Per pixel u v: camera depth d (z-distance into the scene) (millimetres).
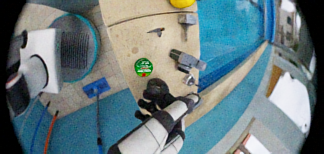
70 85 805
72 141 559
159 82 267
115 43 200
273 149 232
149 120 98
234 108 659
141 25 207
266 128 374
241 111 609
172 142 97
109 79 1045
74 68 583
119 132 687
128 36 207
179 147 99
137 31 211
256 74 915
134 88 285
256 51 935
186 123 600
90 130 702
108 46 872
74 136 617
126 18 184
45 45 149
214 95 603
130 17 187
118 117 827
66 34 426
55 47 195
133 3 170
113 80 1076
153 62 273
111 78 1052
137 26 204
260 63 1101
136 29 207
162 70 301
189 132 610
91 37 559
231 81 679
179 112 115
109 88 1061
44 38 134
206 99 563
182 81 362
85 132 677
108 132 688
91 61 644
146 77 286
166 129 95
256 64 1104
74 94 874
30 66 89
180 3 168
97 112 764
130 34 207
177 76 343
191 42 300
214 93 586
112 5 151
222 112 670
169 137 102
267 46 1803
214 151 441
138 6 179
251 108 587
